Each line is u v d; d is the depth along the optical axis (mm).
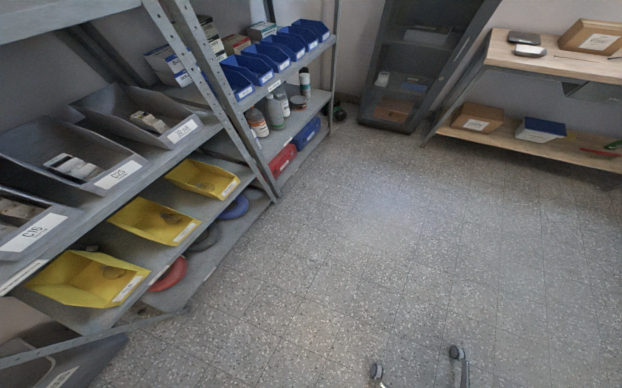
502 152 1830
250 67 837
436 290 1177
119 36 660
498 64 1070
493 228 1405
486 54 1098
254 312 1103
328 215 1445
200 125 641
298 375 961
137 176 540
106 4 340
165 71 740
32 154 512
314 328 1066
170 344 1020
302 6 1345
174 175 906
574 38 1071
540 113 1691
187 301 1048
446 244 1335
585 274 1239
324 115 2094
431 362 994
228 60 795
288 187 1579
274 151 1121
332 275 1216
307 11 1413
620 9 1087
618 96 1042
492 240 1355
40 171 428
